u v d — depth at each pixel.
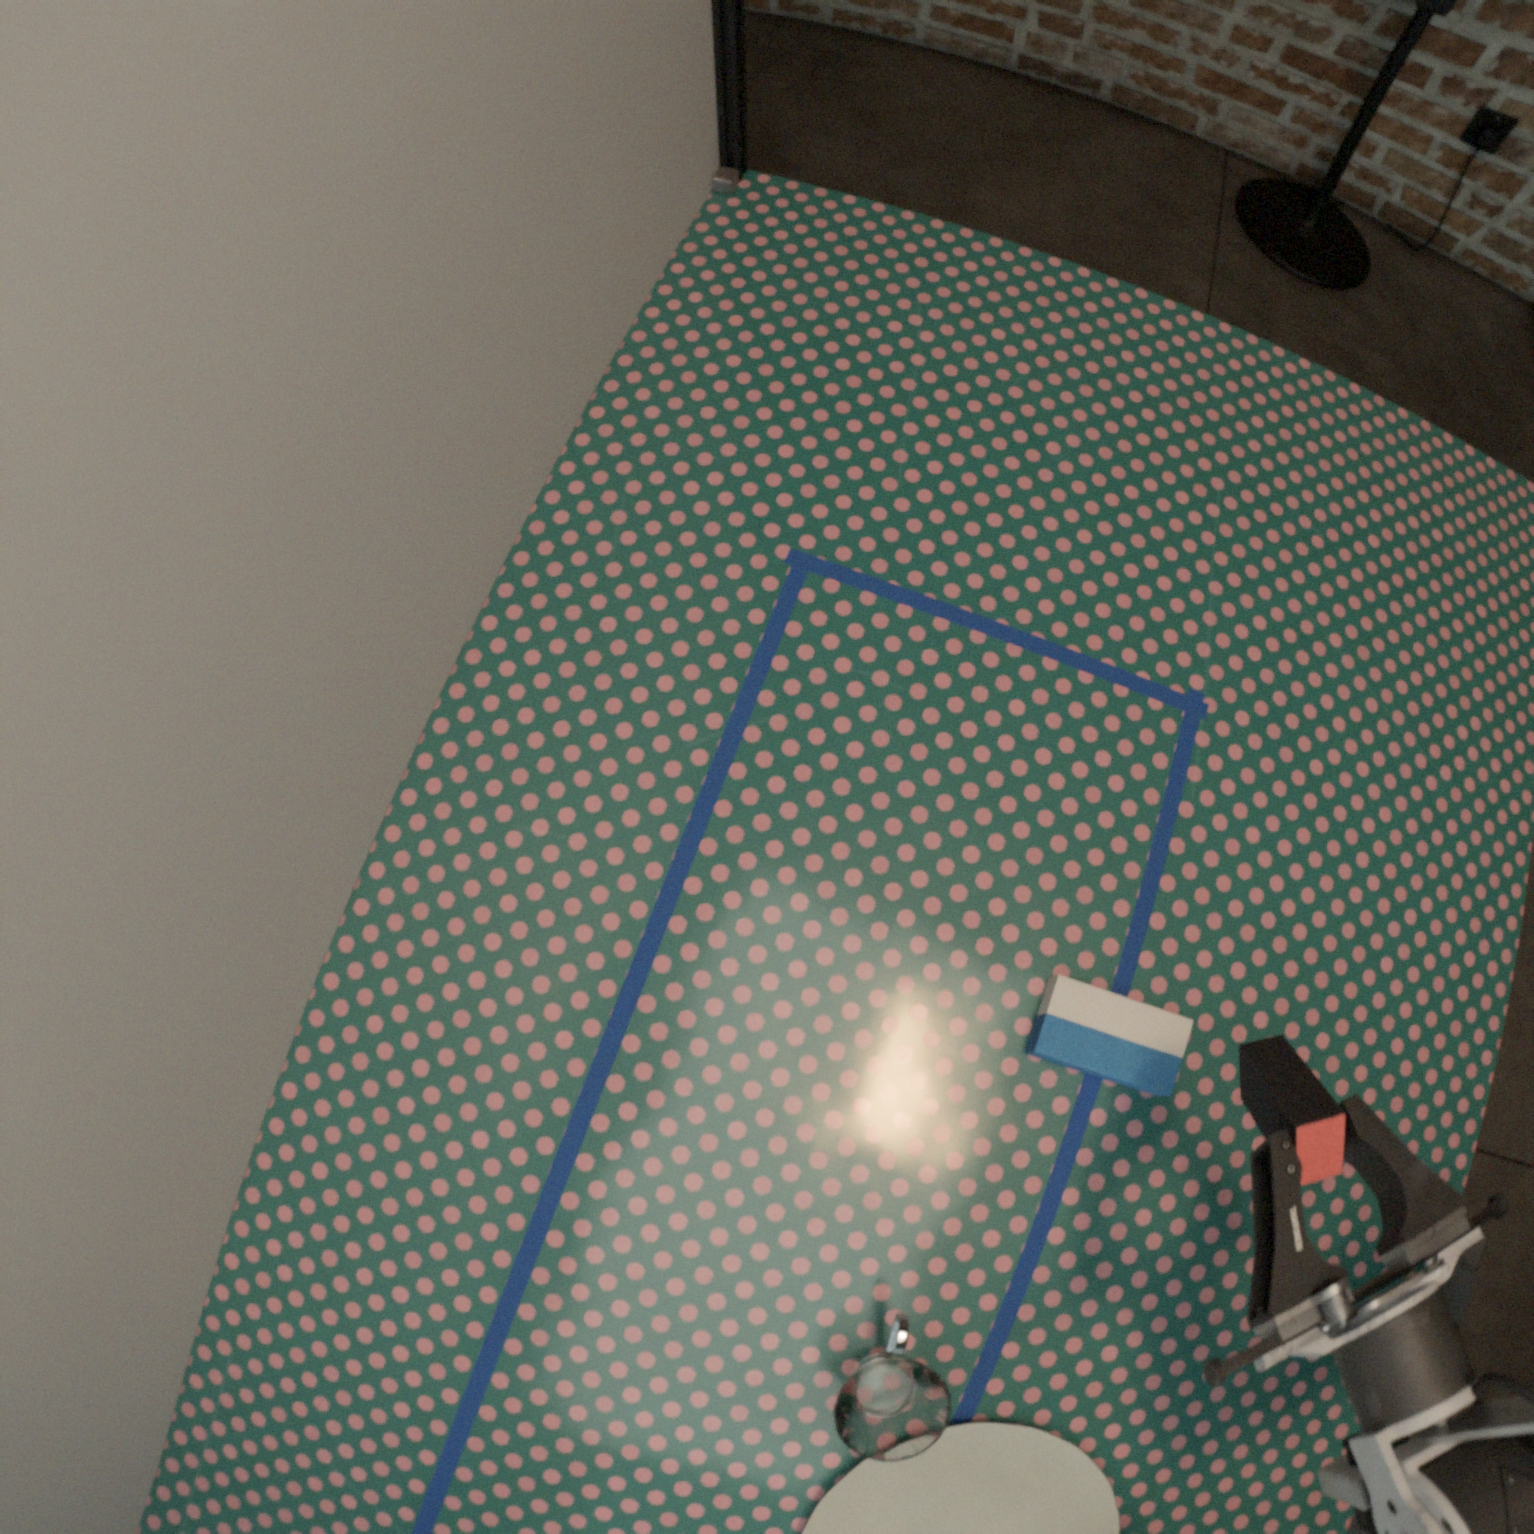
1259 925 0.664
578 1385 0.589
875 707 0.710
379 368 0.491
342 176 0.389
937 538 0.745
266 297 0.381
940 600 0.731
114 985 0.436
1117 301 0.810
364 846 0.676
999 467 0.761
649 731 0.707
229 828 0.506
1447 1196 0.377
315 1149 0.631
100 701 0.375
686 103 0.709
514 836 0.689
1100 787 0.692
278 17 0.297
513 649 0.725
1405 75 1.533
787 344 0.795
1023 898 0.673
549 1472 0.570
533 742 0.706
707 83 0.728
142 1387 0.523
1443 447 0.775
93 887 0.403
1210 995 0.652
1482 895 0.664
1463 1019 0.638
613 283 0.734
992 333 0.798
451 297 0.528
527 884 0.680
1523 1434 0.540
